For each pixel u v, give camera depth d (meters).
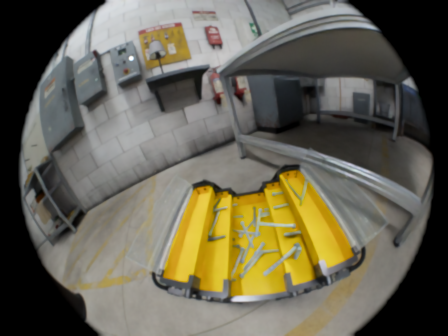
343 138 0.960
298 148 0.546
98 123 0.826
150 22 0.593
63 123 0.472
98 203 1.050
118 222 0.706
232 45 1.137
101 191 1.044
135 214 0.757
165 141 1.271
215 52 1.105
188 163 1.352
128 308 0.203
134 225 0.655
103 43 0.444
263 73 0.868
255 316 0.202
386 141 0.649
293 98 1.331
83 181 0.882
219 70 0.725
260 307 0.224
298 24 0.191
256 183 0.754
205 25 0.879
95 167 0.939
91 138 0.829
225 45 1.105
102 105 0.785
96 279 0.279
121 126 0.978
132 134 1.067
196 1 0.617
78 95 0.506
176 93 1.132
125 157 1.103
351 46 0.207
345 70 0.674
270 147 0.702
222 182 0.859
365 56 0.225
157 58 0.745
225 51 1.144
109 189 1.096
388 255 0.126
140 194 1.008
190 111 1.279
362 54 0.223
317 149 0.912
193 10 0.699
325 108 1.945
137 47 0.704
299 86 1.312
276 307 0.210
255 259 0.354
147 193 0.991
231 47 1.146
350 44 0.194
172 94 1.117
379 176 0.228
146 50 0.751
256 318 0.195
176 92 1.127
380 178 0.223
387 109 0.672
